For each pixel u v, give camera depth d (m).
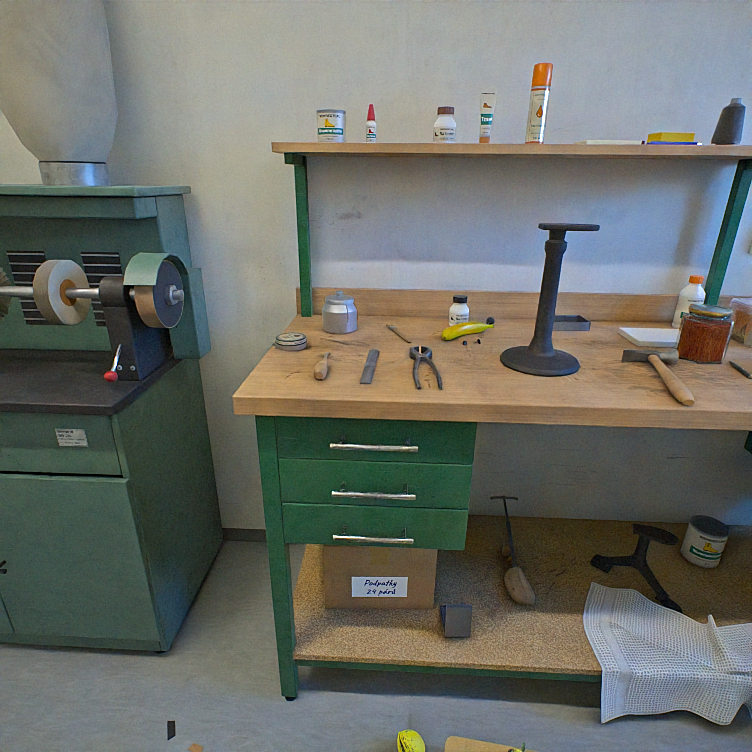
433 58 1.232
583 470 1.664
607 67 1.221
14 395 1.090
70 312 1.135
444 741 1.199
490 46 1.217
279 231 1.413
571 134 1.281
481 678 1.352
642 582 1.446
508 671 1.208
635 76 1.225
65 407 1.053
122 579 1.264
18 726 1.222
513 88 1.248
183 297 1.128
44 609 1.320
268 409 0.923
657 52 1.204
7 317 1.344
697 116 1.251
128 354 1.145
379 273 1.445
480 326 1.297
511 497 1.625
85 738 1.198
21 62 1.025
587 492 1.697
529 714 1.262
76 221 1.235
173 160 1.355
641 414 0.888
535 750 1.182
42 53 1.025
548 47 1.211
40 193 1.088
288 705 1.278
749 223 1.342
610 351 1.180
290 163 1.172
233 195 1.382
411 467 0.991
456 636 1.245
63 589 1.288
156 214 1.212
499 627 1.295
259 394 0.924
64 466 1.160
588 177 1.318
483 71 1.238
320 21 1.215
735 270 1.391
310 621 1.307
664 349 1.199
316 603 1.363
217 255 1.449
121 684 1.326
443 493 1.011
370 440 0.972
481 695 1.308
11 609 1.326
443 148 1.125
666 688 1.190
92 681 1.333
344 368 1.056
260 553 1.796
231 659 1.398
